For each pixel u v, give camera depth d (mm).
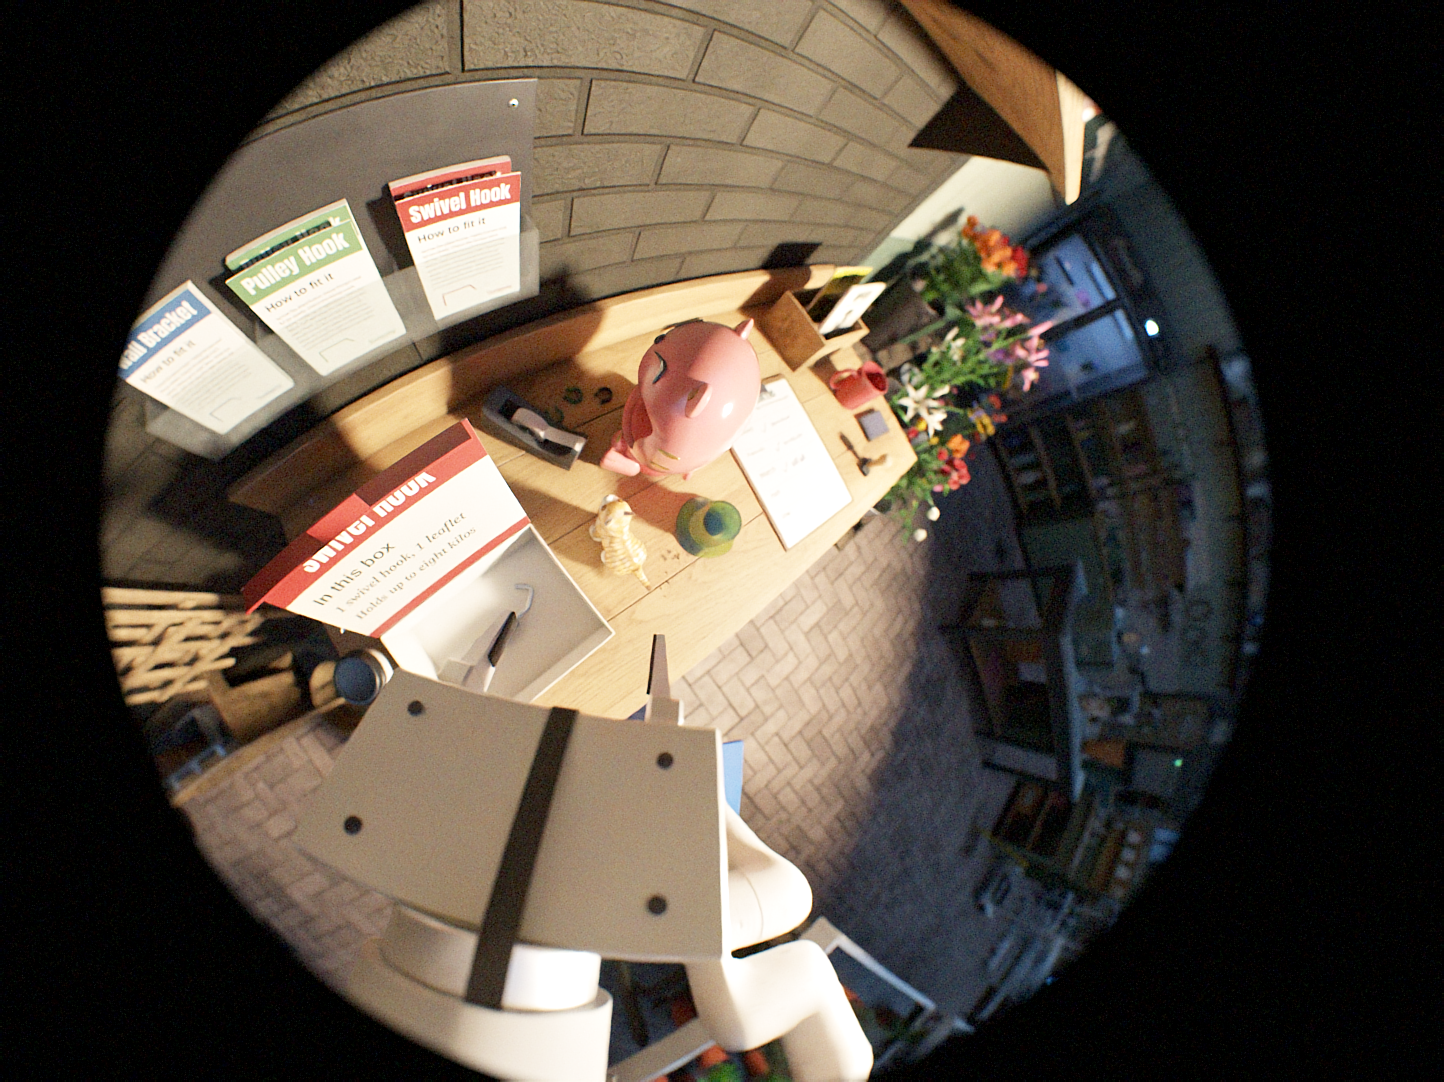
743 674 1491
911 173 417
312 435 280
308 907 543
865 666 1759
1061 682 1337
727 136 257
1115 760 1046
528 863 62
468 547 324
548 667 430
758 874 297
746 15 119
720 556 553
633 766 99
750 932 232
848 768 1614
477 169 169
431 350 341
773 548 591
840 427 711
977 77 147
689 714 1372
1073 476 2406
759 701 1494
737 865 337
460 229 199
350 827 55
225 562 302
